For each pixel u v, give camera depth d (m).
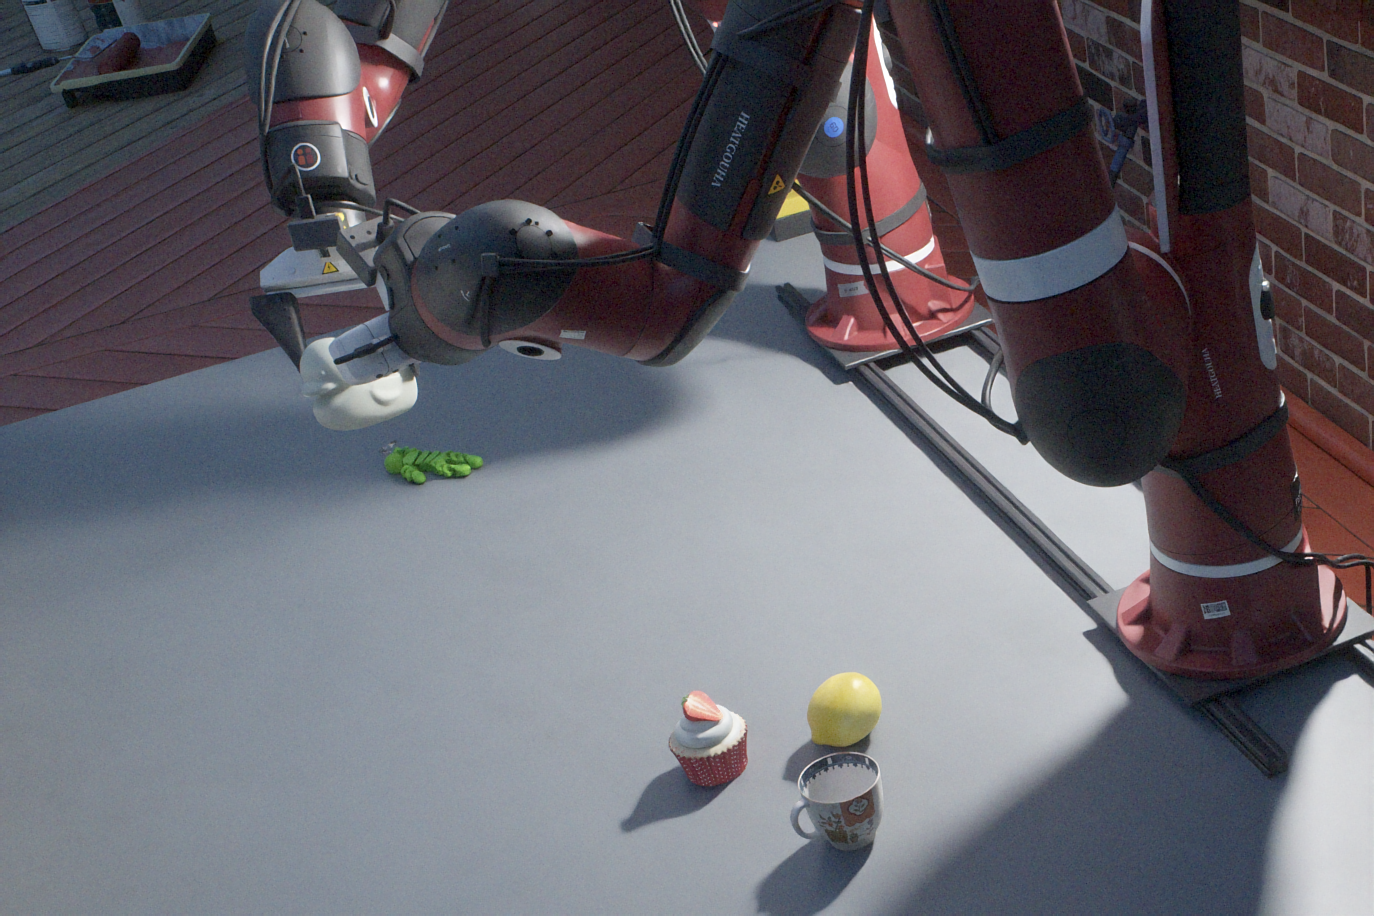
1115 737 1.632
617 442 2.186
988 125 1.196
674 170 1.355
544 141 5.336
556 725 1.741
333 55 1.606
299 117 1.592
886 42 4.997
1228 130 1.413
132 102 6.107
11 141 5.913
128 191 5.392
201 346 4.425
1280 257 3.404
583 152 5.221
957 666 1.745
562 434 2.219
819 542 1.953
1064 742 1.635
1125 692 1.683
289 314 1.610
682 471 2.111
